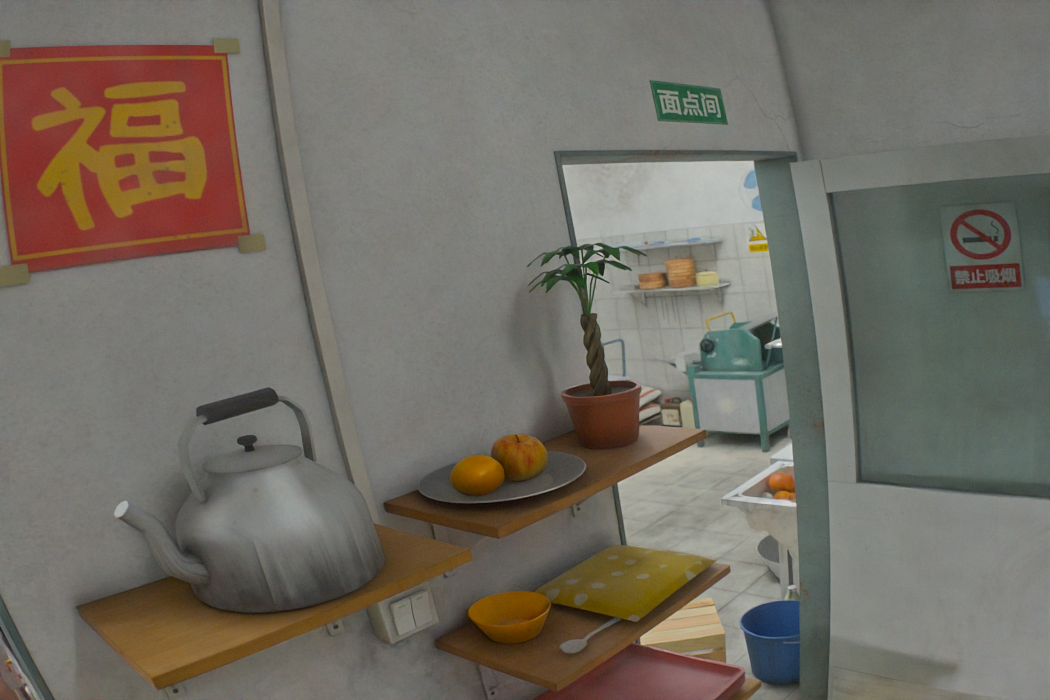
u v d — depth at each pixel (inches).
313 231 40.52
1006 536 67.84
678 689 49.61
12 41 28.85
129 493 33.13
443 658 45.49
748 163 221.83
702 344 222.93
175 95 34.77
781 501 98.09
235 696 35.72
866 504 79.51
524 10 51.67
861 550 80.86
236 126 37.30
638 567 49.73
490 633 43.26
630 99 59.50
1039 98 61.65
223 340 36.91
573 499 40.62
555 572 52.52
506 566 49.39
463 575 46.89
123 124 33.00
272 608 29.08
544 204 52.50
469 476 40.65
